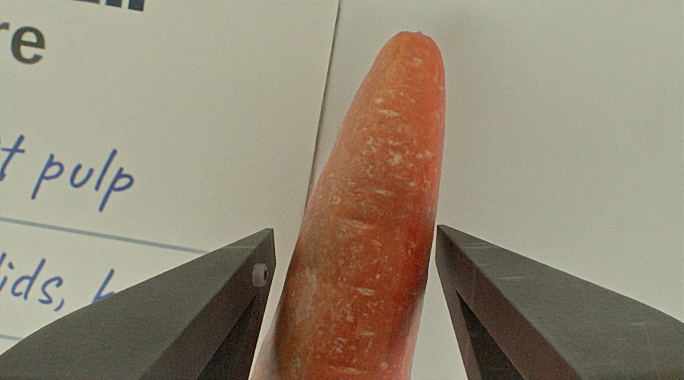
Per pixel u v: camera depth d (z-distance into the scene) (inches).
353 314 4.89
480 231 6.15
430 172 5.17
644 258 6.18
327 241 5.00
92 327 3.45
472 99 6.06
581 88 6.06
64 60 5.96
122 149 6.02
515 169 6.11
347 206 5.00
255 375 5.25
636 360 2.98
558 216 6.15
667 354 3.02
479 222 6.15
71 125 6.00
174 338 3.35
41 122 5.99
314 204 5.23
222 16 5.94
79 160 6.02
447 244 5.27
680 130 6.10
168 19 5.94
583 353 3.07
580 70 6.05
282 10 5.94
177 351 3.37
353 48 6.02
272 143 6.02
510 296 3.85
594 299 3.74
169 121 6.00
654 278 6.20
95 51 5.95
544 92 6.06
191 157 6.03
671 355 3.01
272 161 6.04
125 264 6.09
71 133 6.00
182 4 5.93
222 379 4.54
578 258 6.18
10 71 5.96
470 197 6.13
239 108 6.00
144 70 5.97
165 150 6.02
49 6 5.92
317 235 5.07
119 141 6.01
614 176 6.13
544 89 6.06
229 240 6.09
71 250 6.08
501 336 3.99
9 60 5.95
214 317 4.00
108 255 6.09
